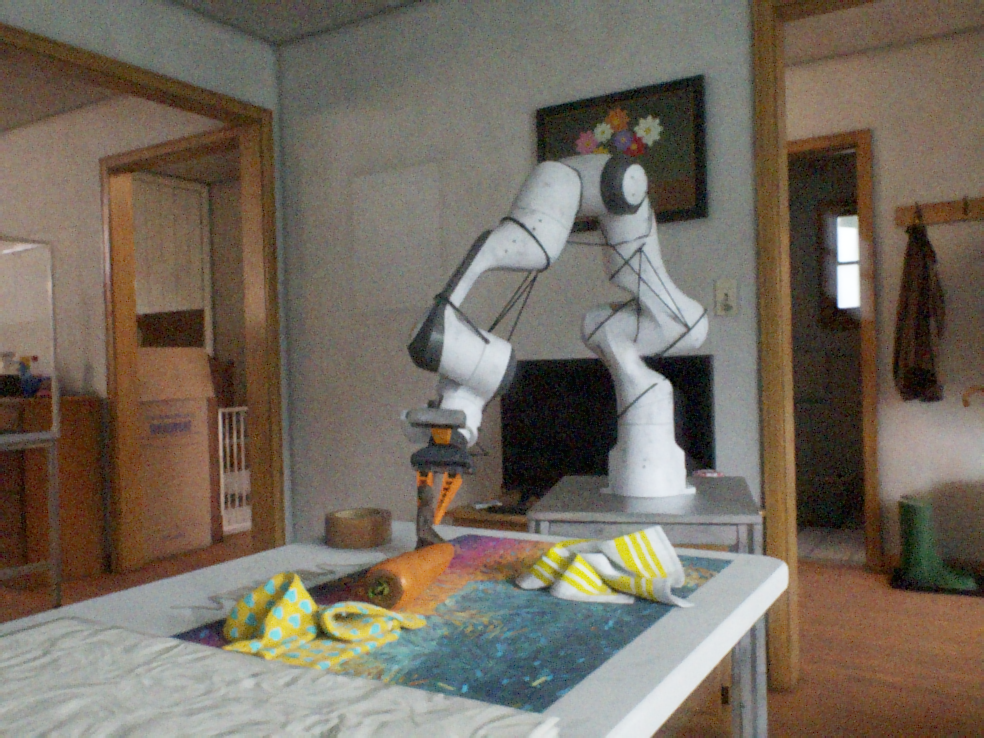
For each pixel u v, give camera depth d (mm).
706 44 2641
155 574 4248
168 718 649
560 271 2931
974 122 3658
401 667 804
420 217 3244
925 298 3647
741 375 2608
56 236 4525
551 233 1376
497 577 1130
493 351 1342
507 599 1023
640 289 1583
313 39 3513
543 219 1371
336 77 3452
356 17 3351
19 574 3533
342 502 3490
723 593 1028
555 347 2948
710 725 2278
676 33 2692
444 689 747
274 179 3570
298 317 3597
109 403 4292
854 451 5451
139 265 5742
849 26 3586
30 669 766
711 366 2434
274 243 3565
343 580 1137
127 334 4337
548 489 2725
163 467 4612
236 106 3405
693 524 1433
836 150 4005
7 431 3713
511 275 3036
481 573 1154
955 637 2986
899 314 3690
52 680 737
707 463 2446
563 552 1145
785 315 2574
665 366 2506
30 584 3999
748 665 1413
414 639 884
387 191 3326
